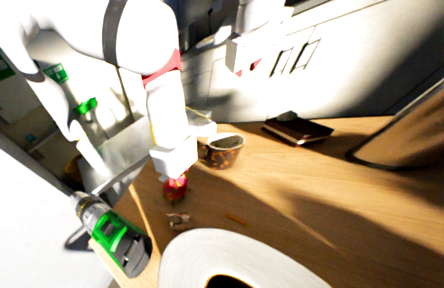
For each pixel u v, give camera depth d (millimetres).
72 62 1336
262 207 262
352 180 232
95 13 158
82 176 778
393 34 583
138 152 691
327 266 183
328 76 756
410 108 185
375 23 588
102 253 342
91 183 681
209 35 1204
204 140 471
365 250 179
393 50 606
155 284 252
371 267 169
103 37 167
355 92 742
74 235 476
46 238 391
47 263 419
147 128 845
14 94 973
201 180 364
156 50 145
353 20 611
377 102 724
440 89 163
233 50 311
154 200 386
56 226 406
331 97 803
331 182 243
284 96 917
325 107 844
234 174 335
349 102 777
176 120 208
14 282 354
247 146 375
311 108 883
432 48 558
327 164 264
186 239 111
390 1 543
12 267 338
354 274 171
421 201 187
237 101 1100
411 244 168
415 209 184
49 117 1318
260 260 84
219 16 1119
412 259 161
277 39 280
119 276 288
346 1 598
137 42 148
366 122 286
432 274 150
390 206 195
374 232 186
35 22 234
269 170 305
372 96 720
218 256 94
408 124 187
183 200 346
